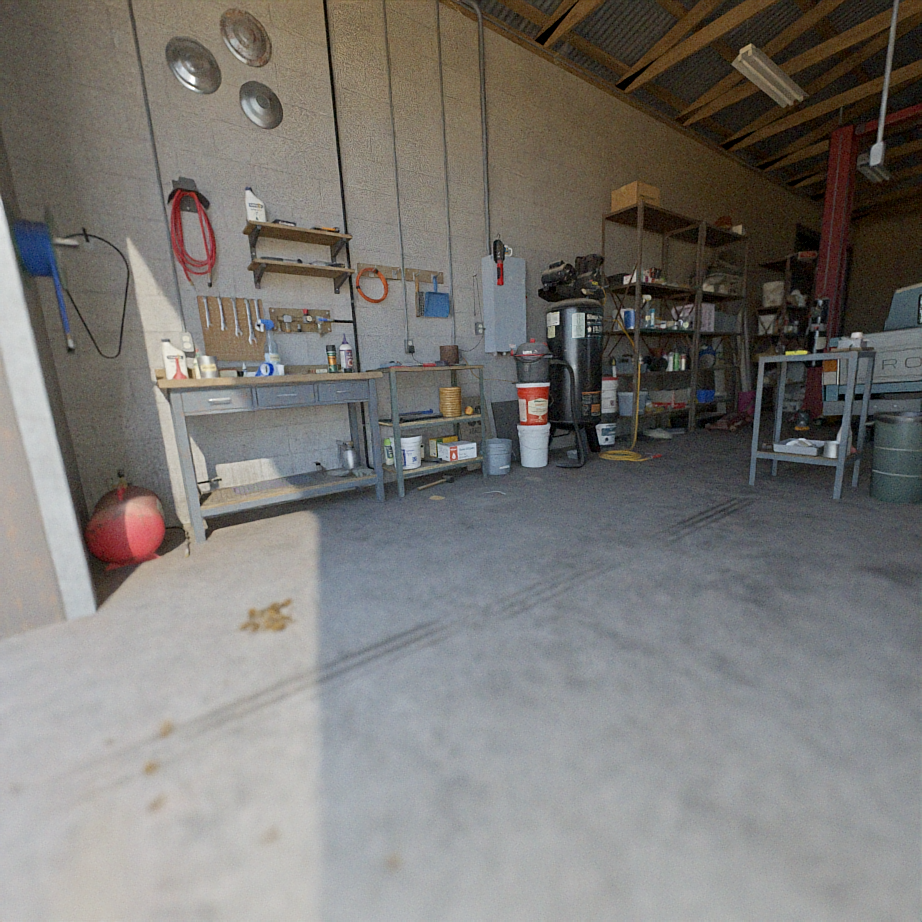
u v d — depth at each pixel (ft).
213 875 2.460
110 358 7.660
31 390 4.837
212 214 8.435
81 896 2.388
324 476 9.551
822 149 20.024
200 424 8.768
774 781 2.853
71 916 2.299
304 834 2.659
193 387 7.307
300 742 3.338
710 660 4.039
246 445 9.322
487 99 11.751
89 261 7.483
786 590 5.194
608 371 15.783
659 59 13.977
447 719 3.494
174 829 2.726
